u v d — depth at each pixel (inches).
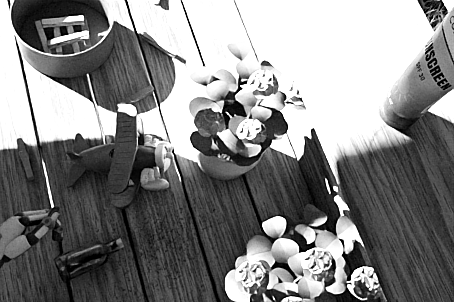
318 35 22.88
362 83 22.20
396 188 20.45
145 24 42.25
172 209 36.47
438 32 18.56
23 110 37.80
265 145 32.98
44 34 39.60
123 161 34.06
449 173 21.06
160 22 42.53
